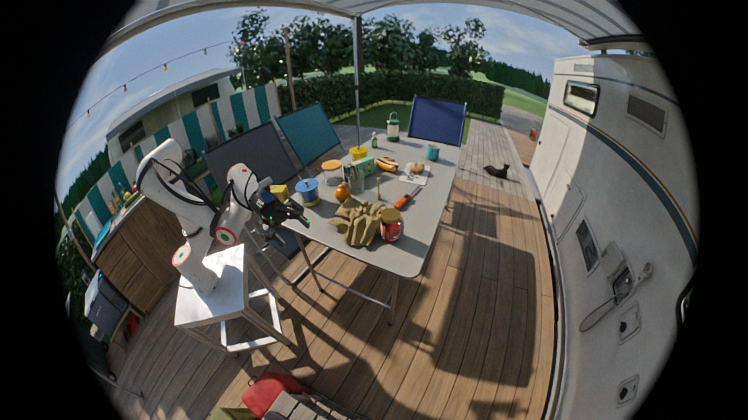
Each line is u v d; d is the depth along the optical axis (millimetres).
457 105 1717
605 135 763
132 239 733
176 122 1251
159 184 345
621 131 538
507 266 1405
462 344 998
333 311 1200
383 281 1373
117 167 681
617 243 607
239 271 765
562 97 1513
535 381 693
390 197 922
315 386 826
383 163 1094
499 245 1578
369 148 1368
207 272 664
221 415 340
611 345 358
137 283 766
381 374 898
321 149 1645
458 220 1833
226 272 754
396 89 5795
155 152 352
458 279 1358
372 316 1178
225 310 614
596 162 937
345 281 1374
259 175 1177
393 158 1238
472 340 1008
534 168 2570
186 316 547
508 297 1199
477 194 2162
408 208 861
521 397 644
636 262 384
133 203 727
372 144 1349
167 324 878
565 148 1547
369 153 1300
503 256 1485
